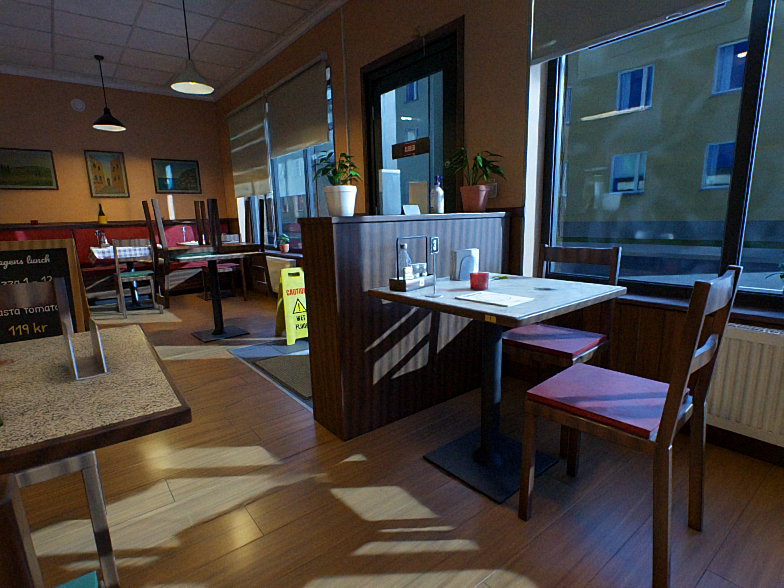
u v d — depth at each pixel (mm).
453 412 2223
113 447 1966
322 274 1890
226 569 1263
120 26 3955
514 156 2451
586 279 2384
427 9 2809
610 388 1356
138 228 5814
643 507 1477
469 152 2705
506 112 2451
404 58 3067
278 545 1350
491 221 2386
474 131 2650
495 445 1731
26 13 3666
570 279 2459
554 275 2536
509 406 2274
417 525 1421
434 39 2783
